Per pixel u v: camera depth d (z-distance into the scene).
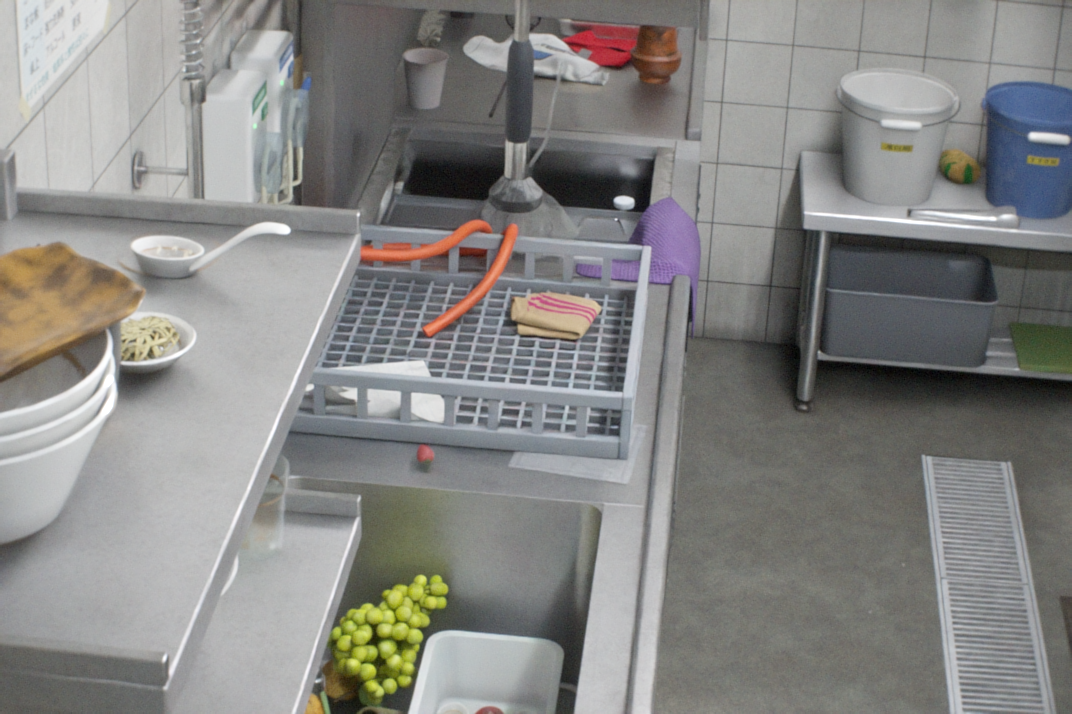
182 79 2.360
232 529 1.434
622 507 2.756
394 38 3.876
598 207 3.959
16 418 1.298
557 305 3.207
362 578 2.857
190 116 2.380
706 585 4.036
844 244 4.762
